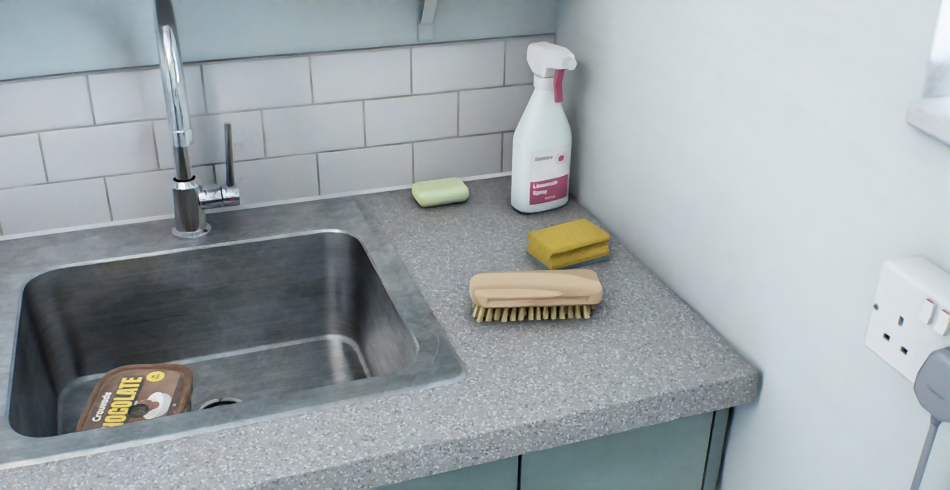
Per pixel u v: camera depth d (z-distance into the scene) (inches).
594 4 52.46
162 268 50.92
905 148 32.08
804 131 37.05
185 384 45.51
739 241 42.36
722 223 43.45
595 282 45.09
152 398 44.45
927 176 31.30
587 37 53.85
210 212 55.10
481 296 44.06
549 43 52.84
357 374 52.56
